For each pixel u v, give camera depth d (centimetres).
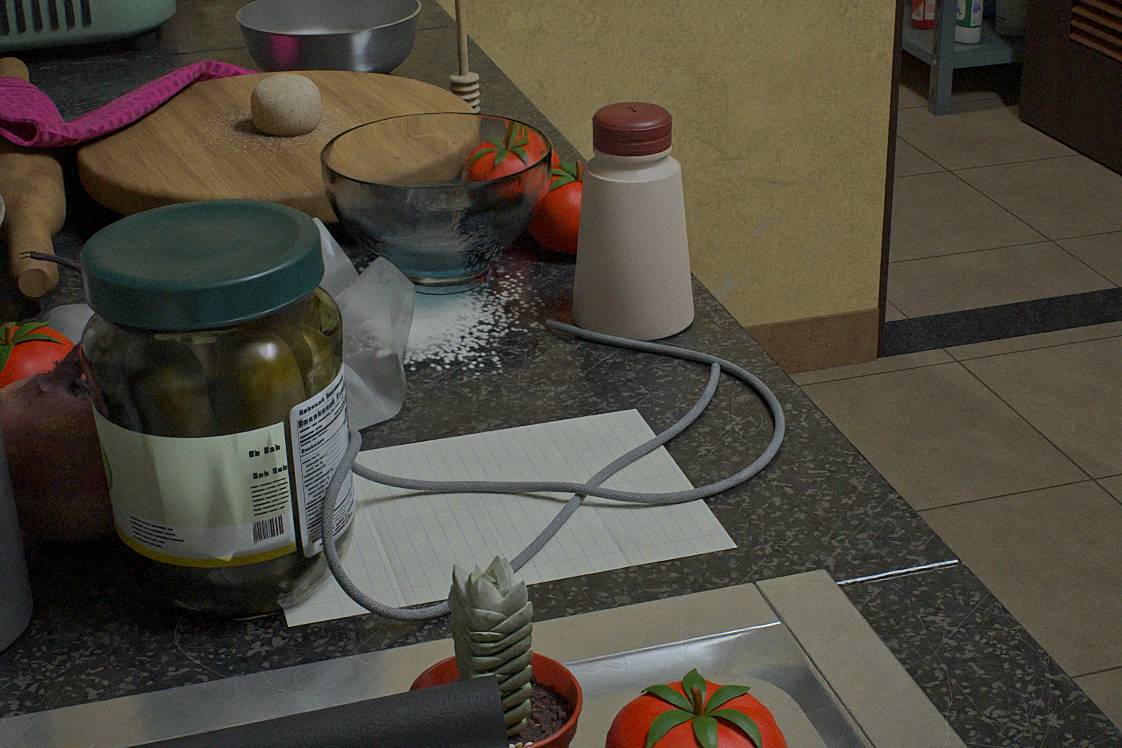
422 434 79.9
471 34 241.8
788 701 62.6
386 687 62.5
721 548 70.6
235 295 60.4
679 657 64.3
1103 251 320.9
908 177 357.5
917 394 271.6
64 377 70.3
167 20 145.7
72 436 68.5
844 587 68.0
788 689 63.1
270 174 99.4
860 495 74.2
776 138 261.6
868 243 273.7
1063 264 315.9
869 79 261.9
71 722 61.0
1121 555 229.3
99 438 65.0
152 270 61.3
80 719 61.2
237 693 62.4
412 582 68.9
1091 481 246.6
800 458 77.1
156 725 60.8
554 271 96.4
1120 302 300.2
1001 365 280.0
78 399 69.9
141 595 68.5
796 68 257.8
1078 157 366.4
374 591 68.4
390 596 68.0
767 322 274.5
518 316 91.2
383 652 64.4
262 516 63.8
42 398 69.7
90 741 60.1
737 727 54.4
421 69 131.2
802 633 64.9
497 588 51.9
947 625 65.5
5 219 96.6
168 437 62.0
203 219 65.6
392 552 70.9
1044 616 217.3
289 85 104.6
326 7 134.4
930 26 407.4
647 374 84.8
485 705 49.2
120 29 134.9
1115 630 214.2
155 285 60.0
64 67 134.0
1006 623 65.6
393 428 80.4
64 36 133.8
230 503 63.2
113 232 64.5
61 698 62.6
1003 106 397.7
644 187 85.2
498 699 49.3
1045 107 377.2
